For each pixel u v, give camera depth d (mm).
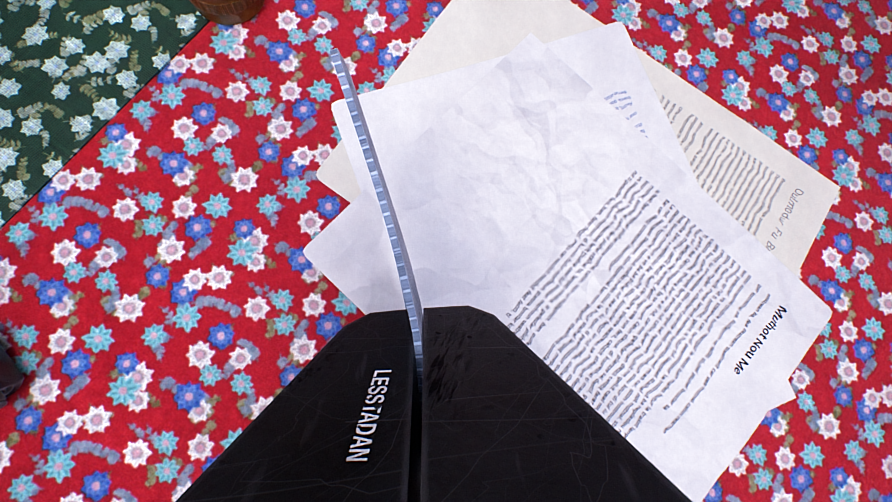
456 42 332
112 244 286
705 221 330
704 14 364
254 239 296
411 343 96
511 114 328
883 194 353
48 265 280
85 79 300
